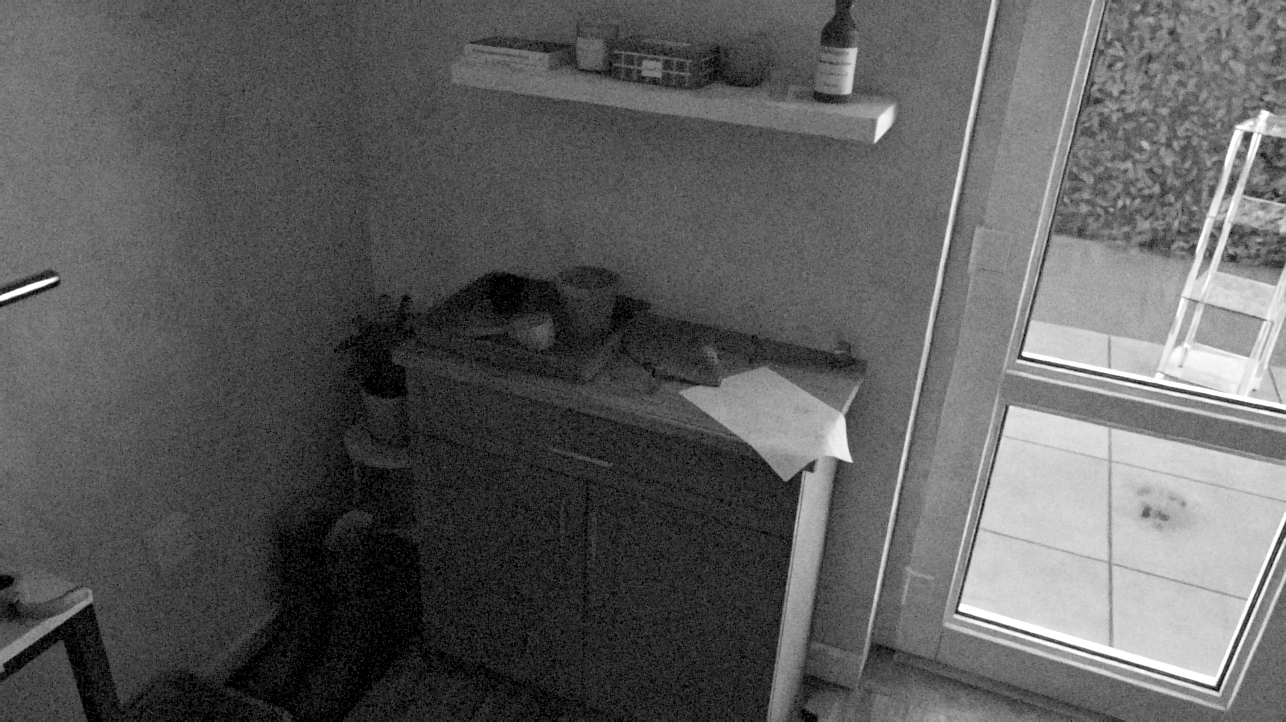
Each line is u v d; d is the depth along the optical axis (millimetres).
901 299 1843
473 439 1885
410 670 2238
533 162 2046
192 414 1911
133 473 1808
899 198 1769
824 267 1880
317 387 2248
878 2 1650
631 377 1809
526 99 1993
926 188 1742
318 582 2176
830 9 1686
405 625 2369
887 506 2035
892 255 1816
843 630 2211
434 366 1833
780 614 1753
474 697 2174
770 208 1876
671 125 1889
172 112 1714
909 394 1914
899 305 1850
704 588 1809
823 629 2233
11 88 1442
